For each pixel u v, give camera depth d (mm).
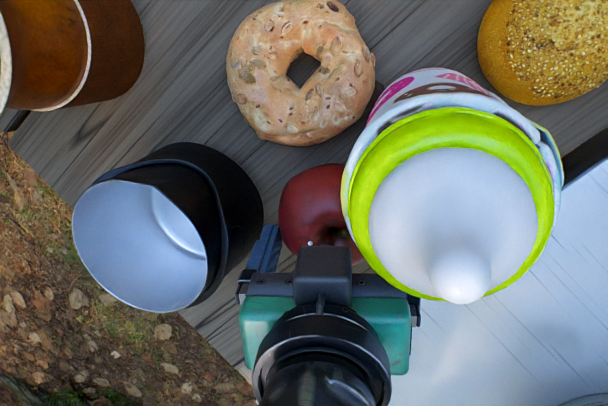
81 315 1480
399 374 213
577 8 226
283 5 268
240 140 328
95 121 350
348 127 308
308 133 287
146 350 1466
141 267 317
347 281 200
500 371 384
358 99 273
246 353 218
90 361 1539
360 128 306
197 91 324
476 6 268
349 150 313
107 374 1541
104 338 1492
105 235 299
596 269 339
